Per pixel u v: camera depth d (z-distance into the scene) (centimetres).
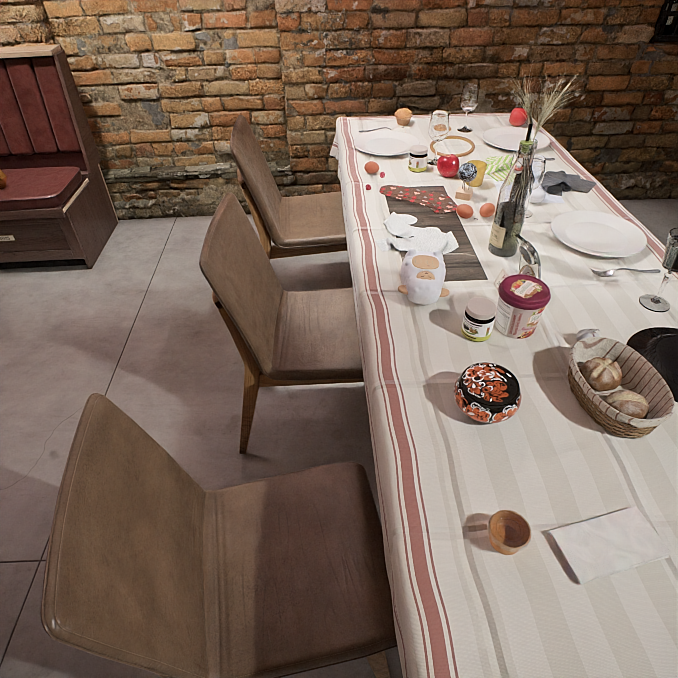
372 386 105.9
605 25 259.2
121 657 72.0
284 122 296.1
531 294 109.3
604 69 273.5
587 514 82.2
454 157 176.3
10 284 265.7
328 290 179.5
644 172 317.7
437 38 259.4
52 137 265.2
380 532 111.8
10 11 241.2
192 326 236.6
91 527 78.1
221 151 304.2
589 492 85.3
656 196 324.5
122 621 74.0
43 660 132.4
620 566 74.4
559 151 197.2
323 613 98.4
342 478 120.8
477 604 72.1
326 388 205.5
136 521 89.7
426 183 177.5
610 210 160.3
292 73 267.1
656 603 71.5
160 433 189.5
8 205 242.9
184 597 94.1
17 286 264.2
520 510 83.1
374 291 129.0
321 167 303.7
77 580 69.9
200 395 203.7
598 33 261.2
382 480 92.7
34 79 249.3
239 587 103.6
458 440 94.0
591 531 78.7
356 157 195.9
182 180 303.4
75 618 65.8
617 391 96.0
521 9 253.2
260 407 198.4
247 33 263.7
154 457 101.8
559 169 185.0
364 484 120.6
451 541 79.3
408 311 123.2
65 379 211.8
